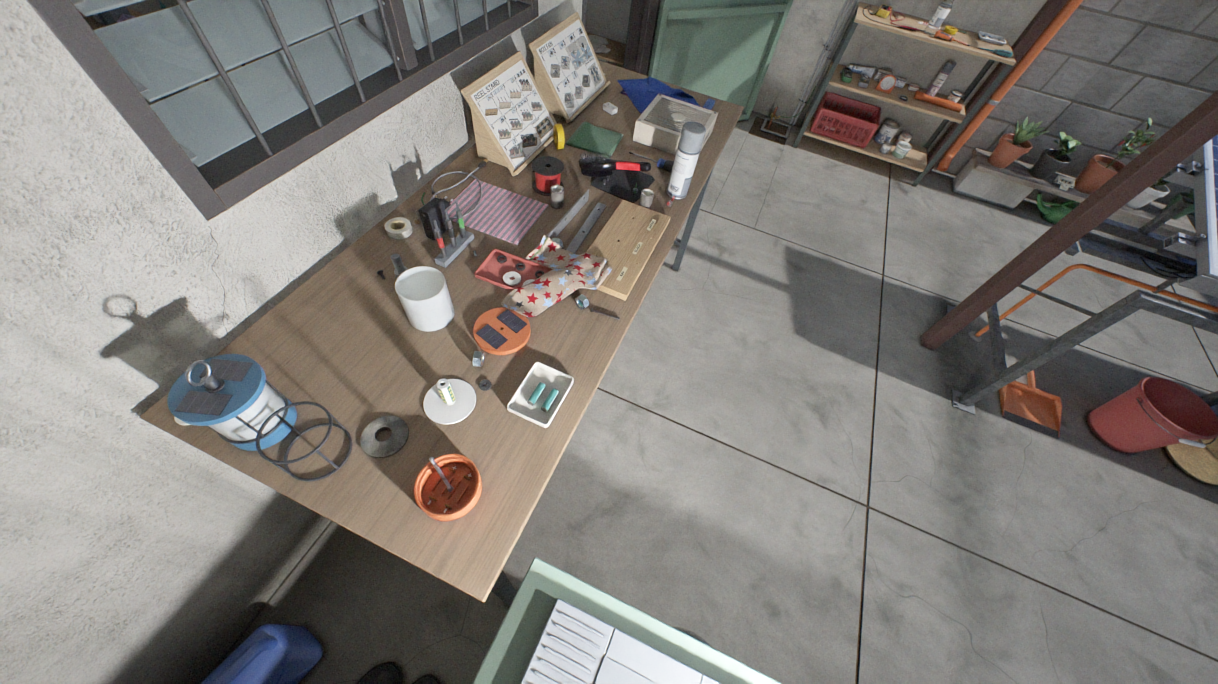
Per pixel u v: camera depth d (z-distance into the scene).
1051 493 1.817
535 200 1.203
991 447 1.912
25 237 0.573
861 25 2.819
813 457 1.789
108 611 0.875
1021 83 2.724
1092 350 2.329
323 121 0.901
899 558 1.596
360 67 0.960
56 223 0.594
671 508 1.606
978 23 2.607
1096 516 1.781
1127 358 2.324
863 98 3.100
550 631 0.690
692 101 1.634
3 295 0.576
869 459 1.814
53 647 0.807
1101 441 1.993
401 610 1.339
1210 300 2.694
